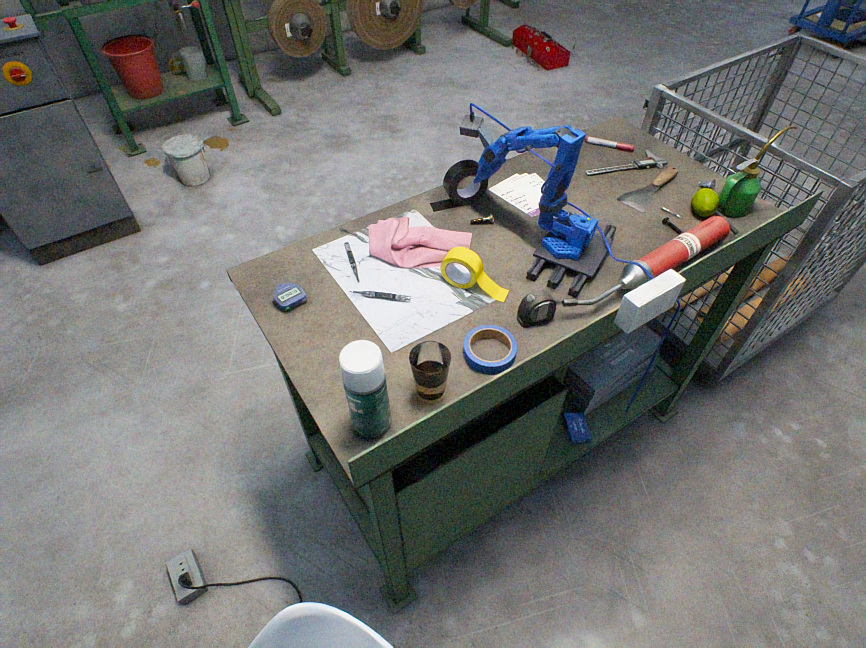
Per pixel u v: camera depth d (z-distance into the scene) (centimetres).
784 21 424.3
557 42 373.9
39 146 210.6
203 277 237.0
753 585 154.9
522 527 165.7
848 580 155.8
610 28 415.2
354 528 165.5
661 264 111.1
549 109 333.6
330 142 308.8
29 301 227.6
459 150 303.4
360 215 265.4
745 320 191.6
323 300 111.5
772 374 203.1
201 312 223.5
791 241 252.8
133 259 244.6
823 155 300.2
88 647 144.7
